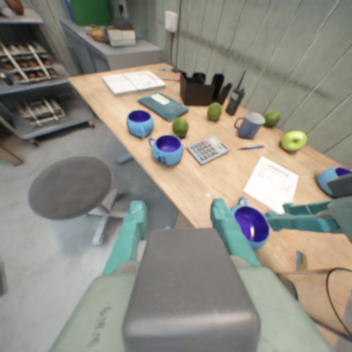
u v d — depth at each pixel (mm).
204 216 372
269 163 517
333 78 468
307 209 225
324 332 265
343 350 762
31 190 542
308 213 225
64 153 1330
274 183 464
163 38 919
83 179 587
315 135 578
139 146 496
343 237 380
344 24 403
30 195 530
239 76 687
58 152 1329
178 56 901
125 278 58
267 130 646
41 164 1232
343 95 470
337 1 394
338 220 145
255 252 334
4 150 1071
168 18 776
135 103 657
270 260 327
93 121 1648
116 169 1289
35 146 1340
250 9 536
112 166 1303
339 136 527
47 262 842
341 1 389
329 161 564
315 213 220
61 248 891
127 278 58
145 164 452
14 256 842
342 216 141
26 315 710
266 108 667
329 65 460
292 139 528
